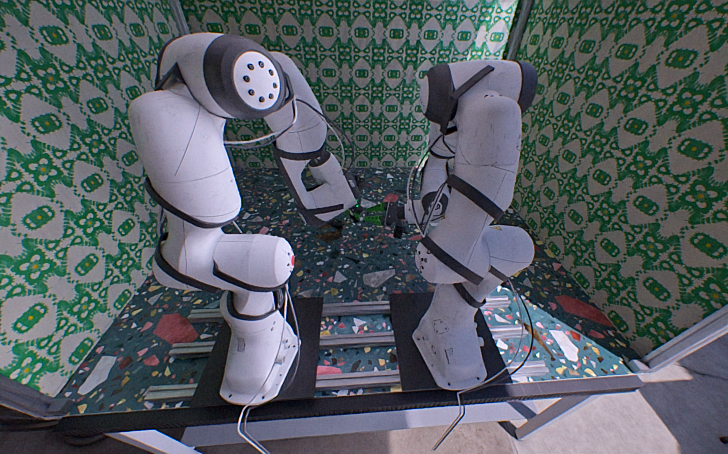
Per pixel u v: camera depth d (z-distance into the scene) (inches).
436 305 25.43
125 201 33.56
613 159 32.42
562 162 40.33
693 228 24.93
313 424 44.35
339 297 35.09
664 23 26.81
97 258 29.73
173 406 24.92
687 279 25.48
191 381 26.64
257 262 18.33
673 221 26.48
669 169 26.70
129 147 34.36
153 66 38.90
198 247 17.35
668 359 26.30
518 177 51.19
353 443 49.66
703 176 24.12
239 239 19.08
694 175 24.76
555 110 41.46
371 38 48.57
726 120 22.55
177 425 24.74
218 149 15.21
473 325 26.31
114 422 23.93
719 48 22.86
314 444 49.38
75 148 27.67
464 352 25.09
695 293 24.90
